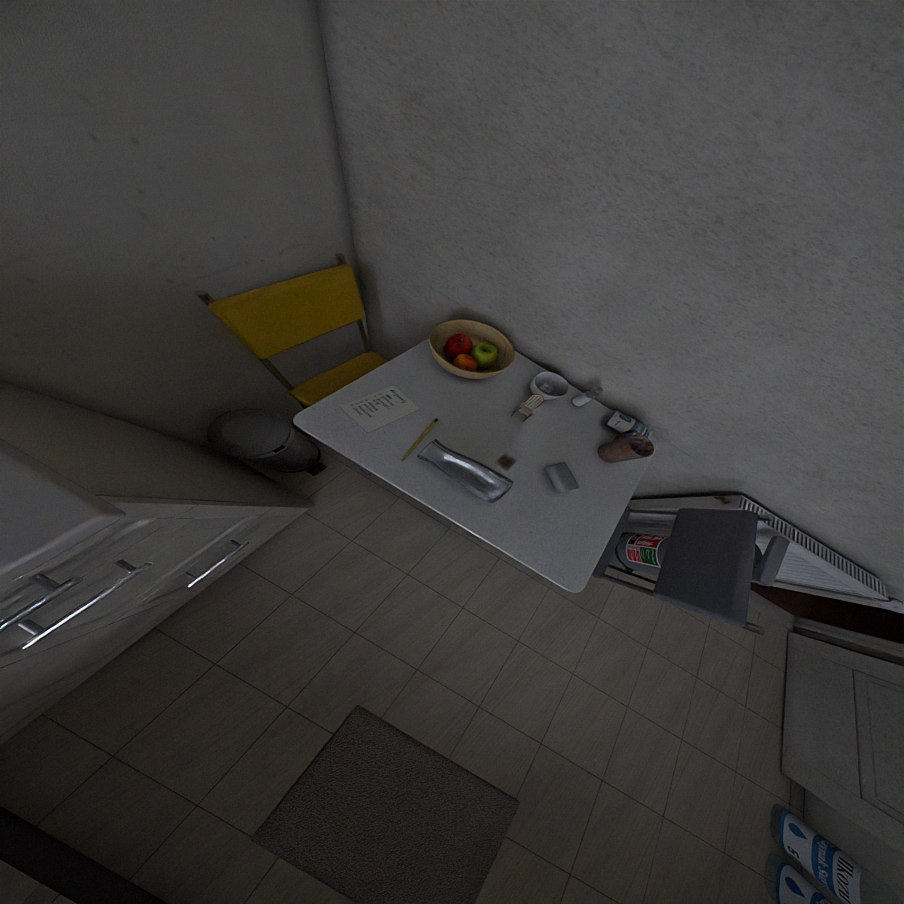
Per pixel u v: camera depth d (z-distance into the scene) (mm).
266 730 812
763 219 336
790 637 1412
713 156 316
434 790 848
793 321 402
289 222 565
